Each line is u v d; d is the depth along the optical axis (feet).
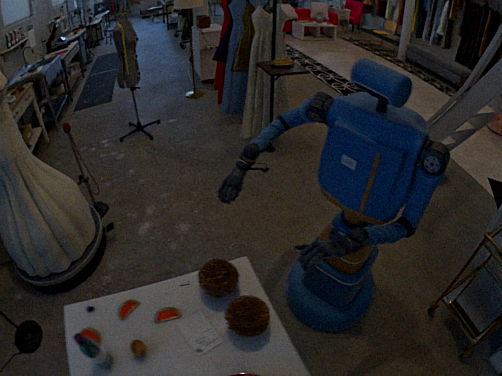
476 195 8.616
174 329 3.206
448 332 5.211
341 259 4.779
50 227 5.334
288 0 25.904
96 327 3.114
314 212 8.091
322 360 5.086
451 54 20.716
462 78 15.682
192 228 7.639
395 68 18.479
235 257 6.985
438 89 16.151
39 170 5.329
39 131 10.158
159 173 9.325
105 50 22.920
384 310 5.829
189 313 3.378
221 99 11.925
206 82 15.070
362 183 3.754
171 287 3.642
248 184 8.938
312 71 16.537
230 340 3.135
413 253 6.955
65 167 9.651
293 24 23.007
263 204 8.316
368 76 2.997
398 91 2.783
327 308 5.341
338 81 15.474
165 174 9.286
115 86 15.409
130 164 9.703
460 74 15.556
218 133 11.104
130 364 2.815
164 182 8.995
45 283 5.513
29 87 8.957
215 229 7.627
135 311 3.345
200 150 10.267
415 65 19.860
